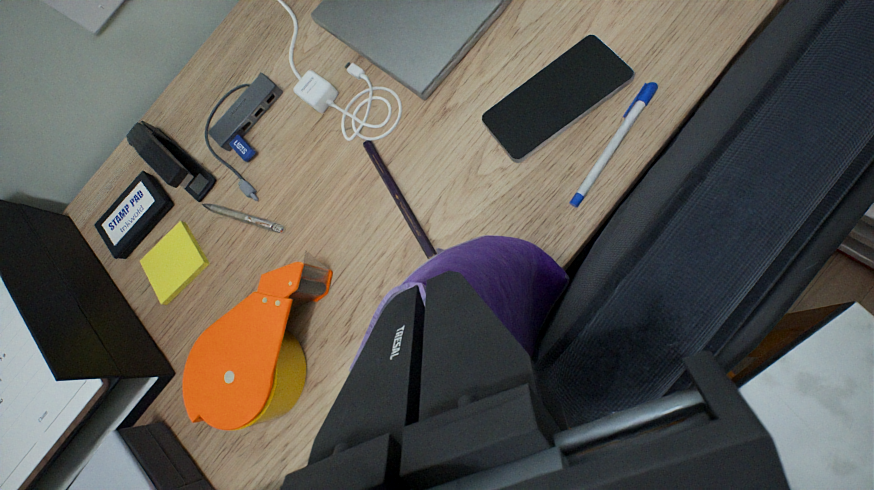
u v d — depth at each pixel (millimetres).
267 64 617
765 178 184
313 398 465
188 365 454
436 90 521
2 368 512
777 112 192
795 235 184
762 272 184
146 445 464
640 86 448
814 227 183
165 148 574
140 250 596
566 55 473
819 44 197
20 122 580
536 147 456
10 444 478
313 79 548
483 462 99
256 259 534
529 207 450
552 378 208
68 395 471
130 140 597
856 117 182
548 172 454
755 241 181
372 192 510
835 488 318
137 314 568
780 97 195
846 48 188
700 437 81
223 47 654
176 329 543
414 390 136
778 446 333
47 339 436
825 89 186
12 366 508
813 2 238
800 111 187
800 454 328
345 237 505
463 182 479
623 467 84
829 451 324
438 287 169
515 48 504
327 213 521
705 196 192
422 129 513
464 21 511
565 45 486
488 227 457
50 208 669
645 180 301
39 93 577
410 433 110
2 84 545
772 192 182
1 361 515
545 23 501
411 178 500
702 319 180
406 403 128
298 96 584
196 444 493
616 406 186
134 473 431
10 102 561
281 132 576
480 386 119
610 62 456
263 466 462
